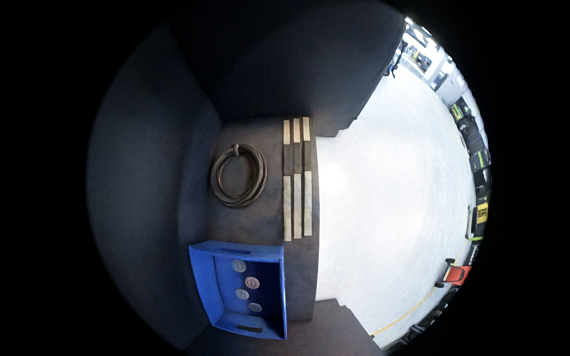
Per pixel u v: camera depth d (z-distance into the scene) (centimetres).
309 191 47.1
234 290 36.9
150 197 18.4
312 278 39.4
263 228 44.7
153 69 8.6
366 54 20.2
